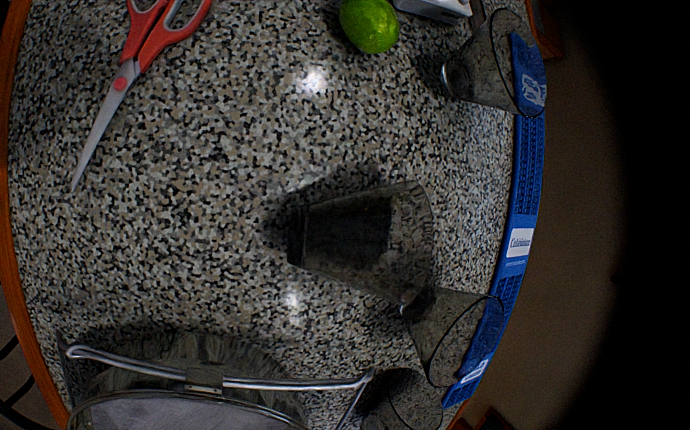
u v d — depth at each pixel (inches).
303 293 9.12
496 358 35.74
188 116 7.63
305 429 6.47
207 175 8.02
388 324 9.96
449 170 9.08
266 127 7.98
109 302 8.31
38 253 7.65
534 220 10.06
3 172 6.81
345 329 9.67
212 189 8.11
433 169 8.97
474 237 9.88
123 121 7.37
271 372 8.34
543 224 30.42
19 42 6.05
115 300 8.33
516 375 29.66
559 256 26.47
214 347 8.24
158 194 7.92
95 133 7.03
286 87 7.83
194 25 6.75
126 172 7.67
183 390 5.91
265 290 8.91
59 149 7.19
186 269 8.45
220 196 8.18
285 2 7.26
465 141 8.98
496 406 31.40
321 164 8.39
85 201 7.63
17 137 6.82
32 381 16.24
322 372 9.98
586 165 21.41
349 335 9.76
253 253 8.63
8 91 6.31
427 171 8.94
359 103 8.19
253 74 7.63
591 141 19.96
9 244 7.27
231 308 8.89
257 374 7.70
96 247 7.93
